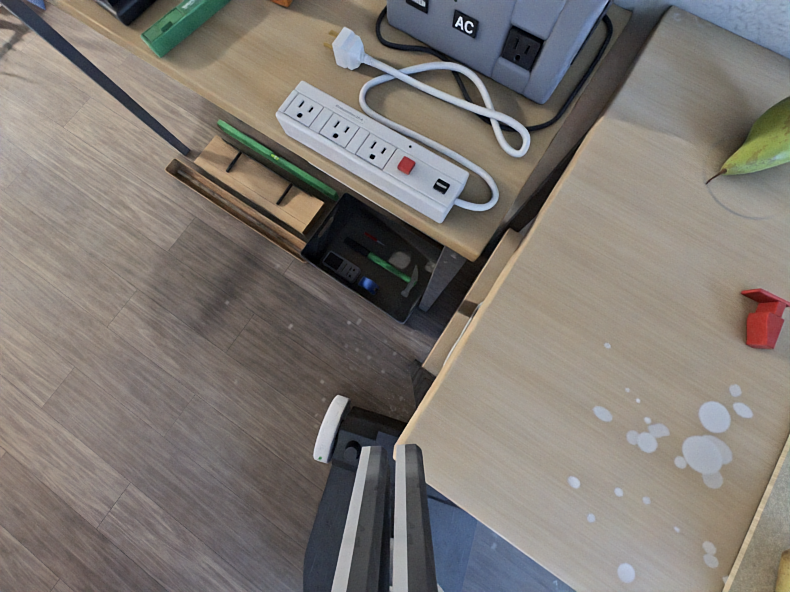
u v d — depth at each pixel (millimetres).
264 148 1176
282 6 374
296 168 1159
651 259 290
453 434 267
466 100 343
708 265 288
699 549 248
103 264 1164
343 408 905
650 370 272
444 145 337
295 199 1152
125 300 1137
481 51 318
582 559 248
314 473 1021
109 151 1247
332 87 353
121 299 1138
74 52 810
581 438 264
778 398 266
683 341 276
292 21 370
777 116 274
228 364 1089
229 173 1177
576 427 266
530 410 269
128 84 1301
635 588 244
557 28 262
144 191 1213
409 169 291
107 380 1088
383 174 298
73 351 1109
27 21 717
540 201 672
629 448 262
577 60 352
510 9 270
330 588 814
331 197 1173
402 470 90
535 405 269
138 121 1268
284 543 986
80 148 1252
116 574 982
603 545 250
